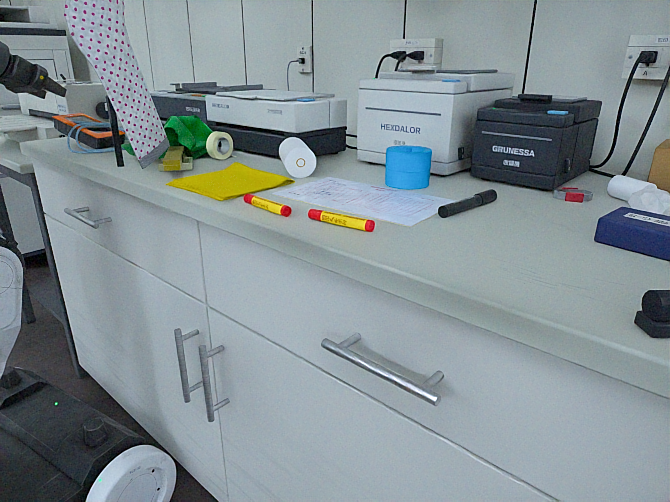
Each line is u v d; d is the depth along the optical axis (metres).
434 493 0.552
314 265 0.582
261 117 0.970
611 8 0.838
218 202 0.688
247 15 1.460
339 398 0.623
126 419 1.352
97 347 1.275
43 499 0.906
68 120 1.108
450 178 0.830
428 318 0.486
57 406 1.118
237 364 0.781
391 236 0.560
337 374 0.611
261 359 0.726
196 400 0.932
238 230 0.636
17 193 2.171
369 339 0.553
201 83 1.425
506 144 0.759
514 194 0.734
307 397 0.671
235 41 1.530
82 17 0.743
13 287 0.868
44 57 2.111
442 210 0.622
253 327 0.716
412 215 0.627
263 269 0.657
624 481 0.393
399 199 0.698
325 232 0.572
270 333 0.689
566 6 0.885
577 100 0.811
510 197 0.718
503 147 0.764
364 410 0.595
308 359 0.645
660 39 0.775
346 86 1.282
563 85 0.926
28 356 1.633
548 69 0.936
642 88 0.841
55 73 2.160
